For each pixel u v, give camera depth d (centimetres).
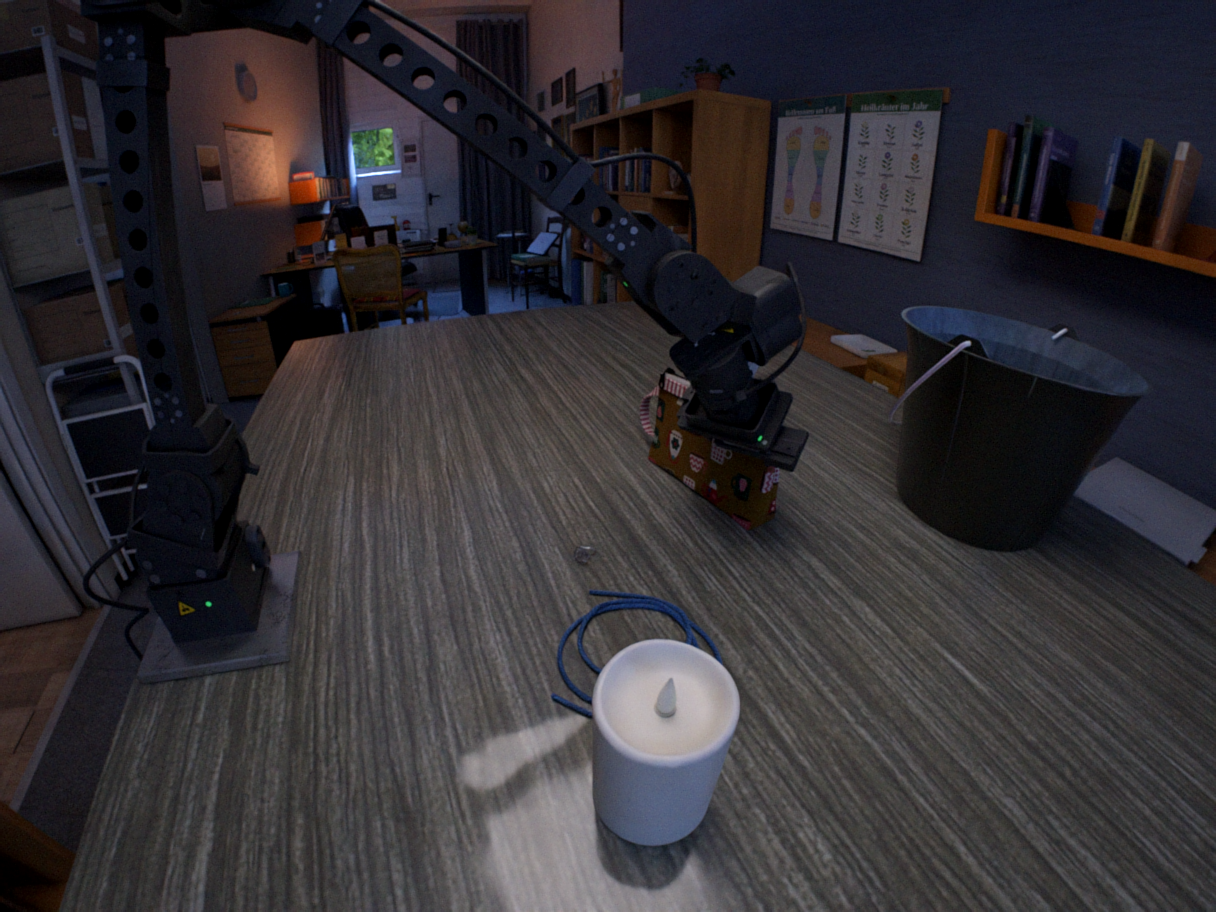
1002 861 25.1
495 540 58.1
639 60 257.1
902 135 125.7
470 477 69.8
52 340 124.9
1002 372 44.2
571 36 410.2
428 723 37.3
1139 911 19.9
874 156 137.4
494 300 557.1
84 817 84.8
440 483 68.4
